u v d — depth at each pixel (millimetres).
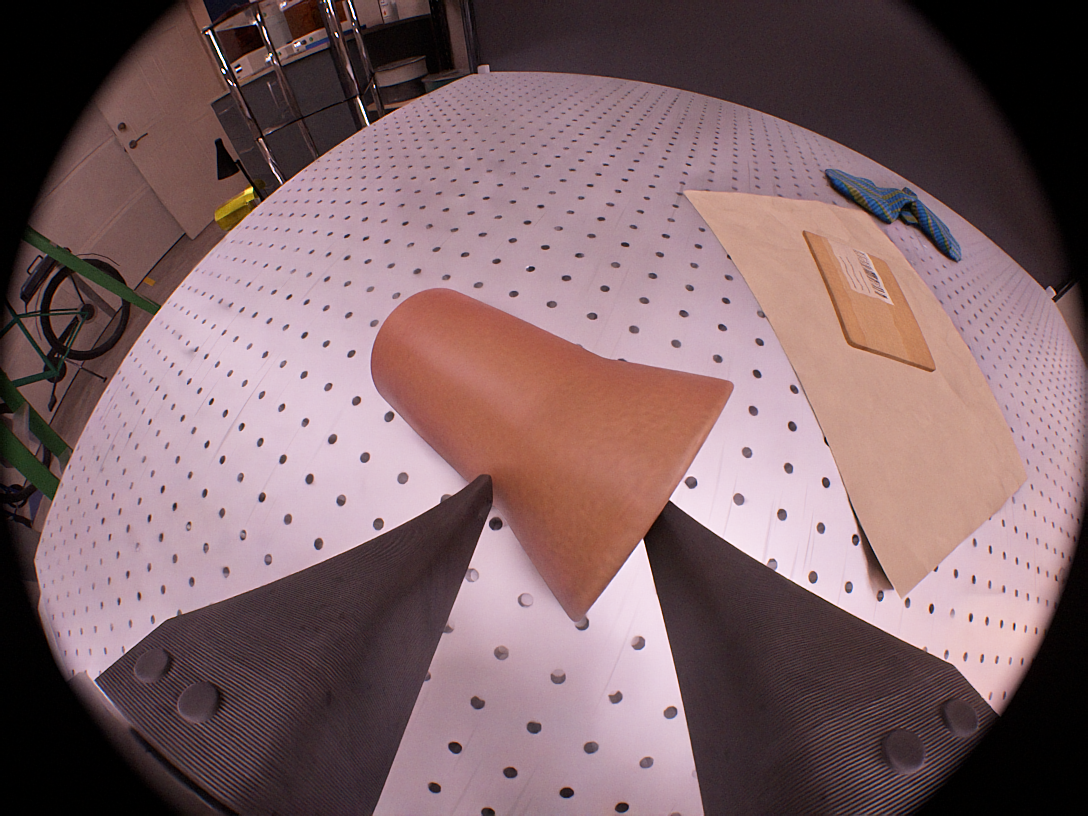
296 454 165
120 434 177
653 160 295
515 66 518
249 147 1162
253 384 189
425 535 56
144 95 816
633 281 210
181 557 135
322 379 187
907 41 175
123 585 121
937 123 244
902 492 137
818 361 179
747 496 147
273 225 287
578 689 114
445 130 359
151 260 1651
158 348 219
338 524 148
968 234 296
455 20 918
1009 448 137
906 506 133
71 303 1081
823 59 288
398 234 248
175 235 1775
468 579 141
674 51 398
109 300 1398
